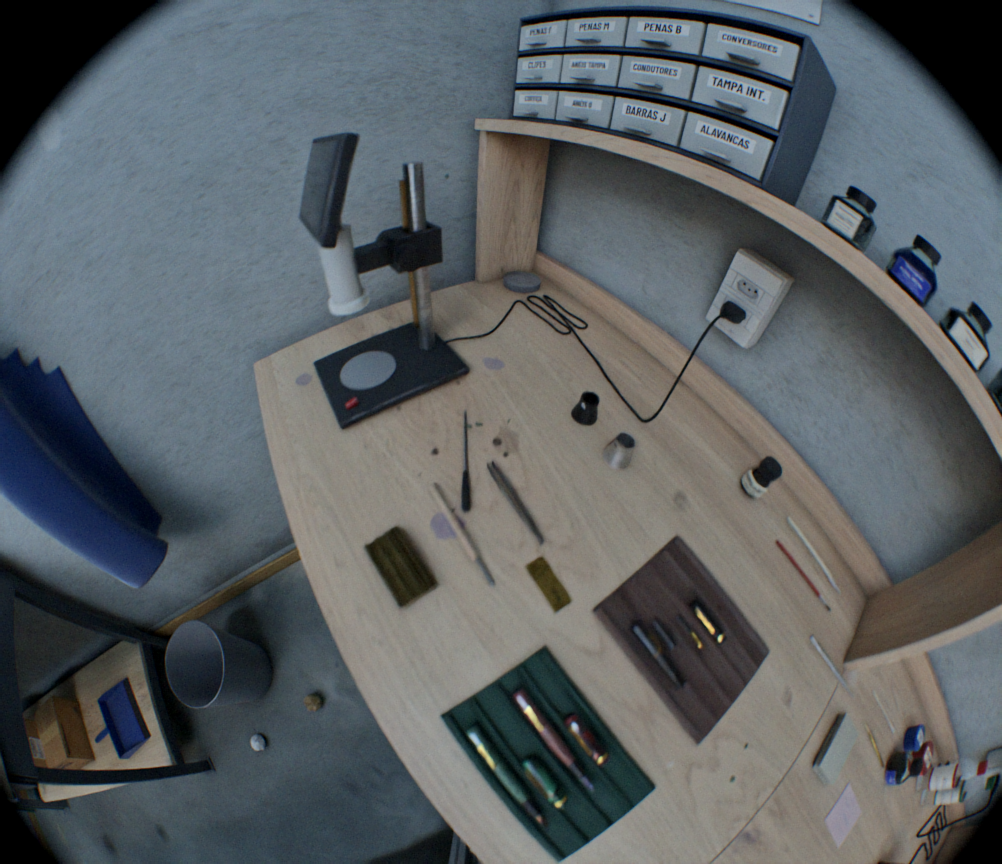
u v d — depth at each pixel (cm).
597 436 46.1
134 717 52.3
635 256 50.7
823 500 38.8
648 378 54.0
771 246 30.6
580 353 55.9
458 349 54.1
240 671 70.5
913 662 24.7
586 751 24.9
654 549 37.7
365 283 57.8
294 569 109.1
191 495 63.1
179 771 49.2
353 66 22.9
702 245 39.4
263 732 77.0
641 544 38.0
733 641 31.2
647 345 57.5
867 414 29.1
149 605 71.6
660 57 15.9
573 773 23.9
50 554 33.6
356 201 43.7
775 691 28.2
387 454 42.2
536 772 23.4
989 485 12.5
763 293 32.1
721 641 30.4
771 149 15.7
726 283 35.8
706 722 26.7
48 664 37.5
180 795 52.5
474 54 28.4
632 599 34.0
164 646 79.7
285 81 19.6
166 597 75.9
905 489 26.2
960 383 9.7
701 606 32.3
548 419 47.0
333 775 74.0
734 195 20.4
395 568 33.1
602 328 61.0
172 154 17.6
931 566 22.1
